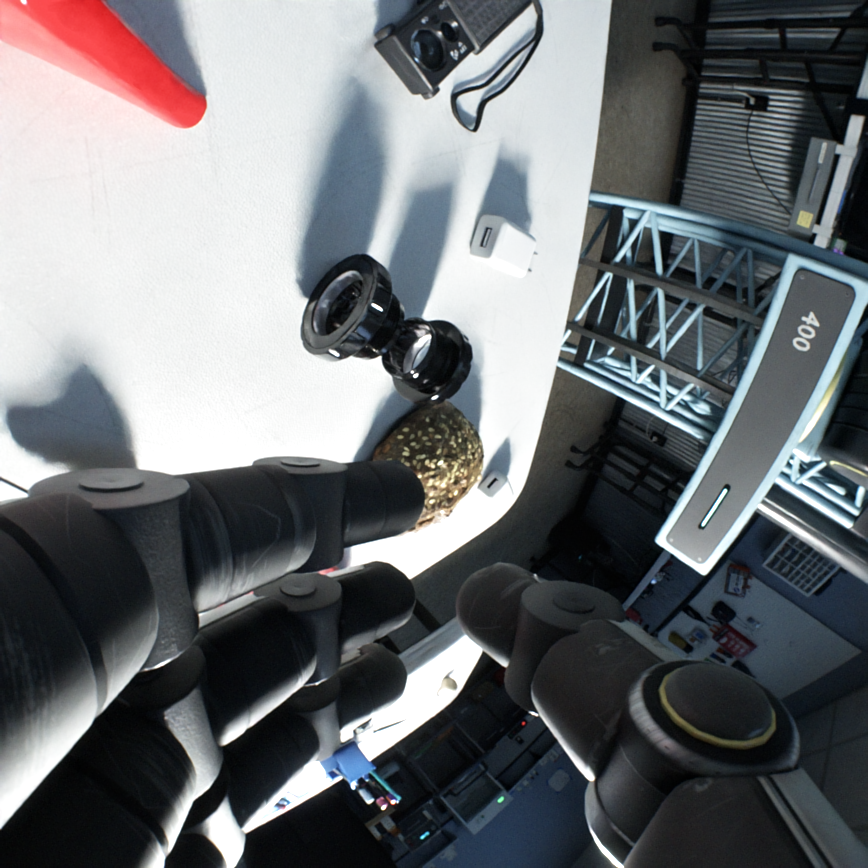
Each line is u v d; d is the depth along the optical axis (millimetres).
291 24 96
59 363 107
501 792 3126
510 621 82
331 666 78
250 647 58
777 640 1840
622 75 1013
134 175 96
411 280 201
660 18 927
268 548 57
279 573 62
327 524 74
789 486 398
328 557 75
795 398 249
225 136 109
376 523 84
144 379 135
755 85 1003
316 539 72
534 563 2977
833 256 288
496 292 250
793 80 869
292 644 66
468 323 248
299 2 92
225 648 55
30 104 62
